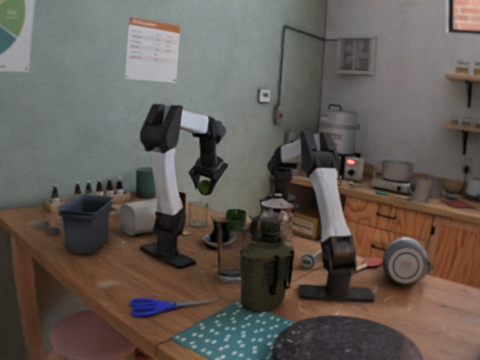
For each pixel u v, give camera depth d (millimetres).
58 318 1792
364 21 2913
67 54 1634
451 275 2077
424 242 2182
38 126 1596
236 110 2510
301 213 2920
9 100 1475
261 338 818
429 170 2701
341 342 759
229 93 2438
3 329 1570
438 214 2092
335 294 1002
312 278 1140
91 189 1712
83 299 958
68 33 1615
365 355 711
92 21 1690
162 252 1198
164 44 2016
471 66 2416
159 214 1200
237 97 2497
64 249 1196
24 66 1496
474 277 1983
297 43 2879
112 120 1873
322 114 2845
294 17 2803
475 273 1979
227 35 2340
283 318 907
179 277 1091
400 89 2791
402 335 780
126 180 1991
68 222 1147
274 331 848
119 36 1812
